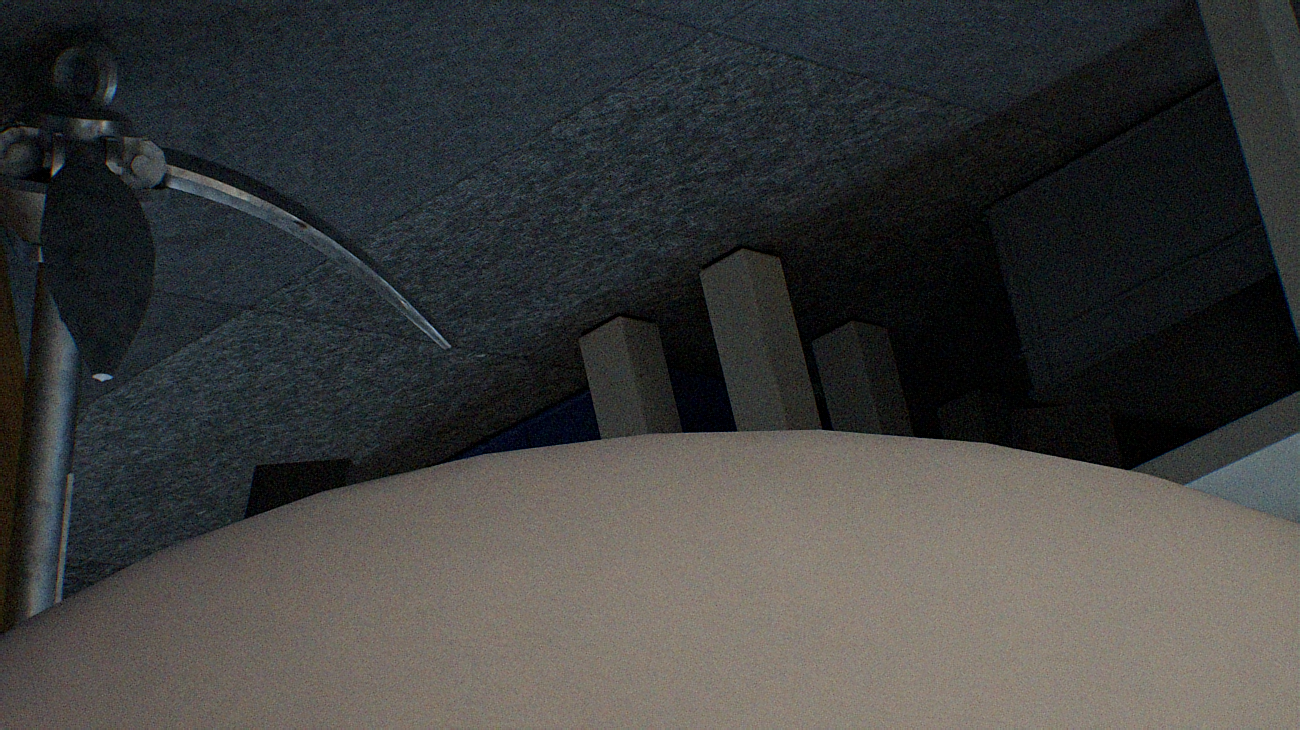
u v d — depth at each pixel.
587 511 0.124
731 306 3.117
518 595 0.119
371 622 0.119
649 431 3.165
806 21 2.754
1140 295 3.038
